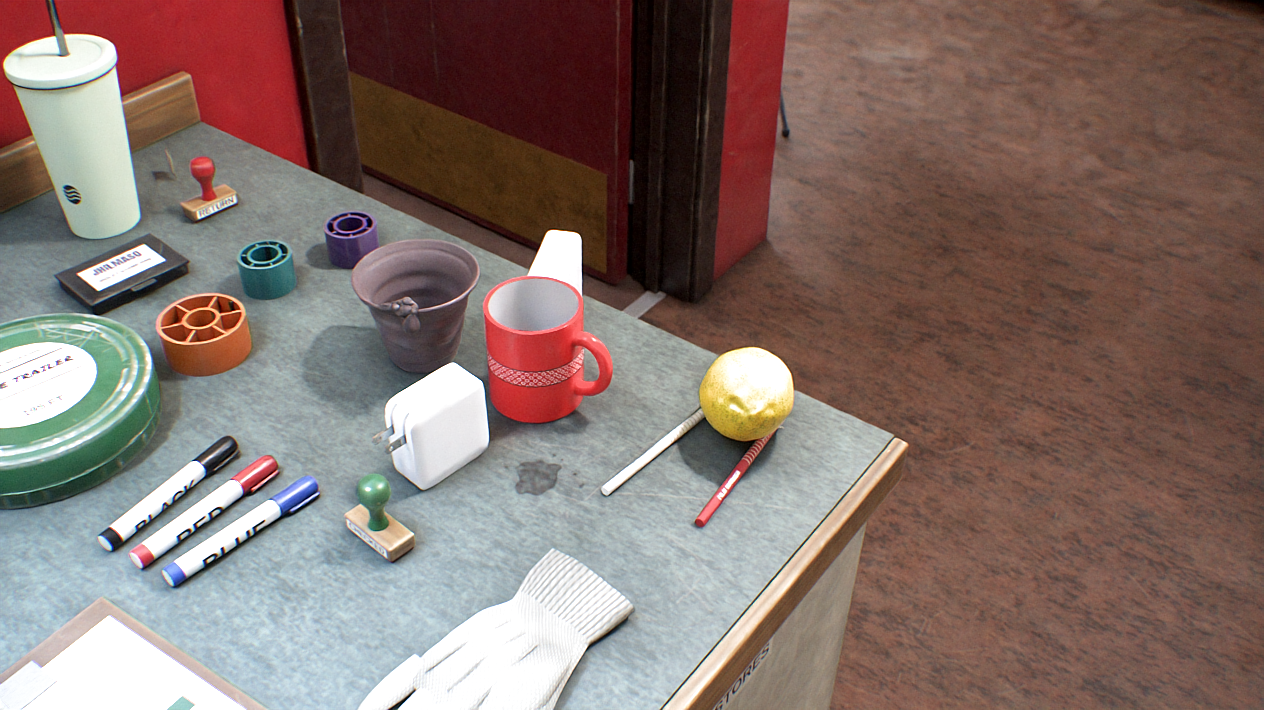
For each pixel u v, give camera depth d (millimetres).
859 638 1973
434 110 2805
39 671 803
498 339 972
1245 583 2075
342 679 811
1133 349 2584
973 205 3033
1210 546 2142
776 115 2689
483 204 2864
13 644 828
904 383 2483
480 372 1066
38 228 1235
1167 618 2013
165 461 972
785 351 2559
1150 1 4096
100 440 931
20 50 1142
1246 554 2128
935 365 2530
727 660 831
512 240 2872
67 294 1147
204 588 870
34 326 1028
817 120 3371
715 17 2283
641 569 892
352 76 2931
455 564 893
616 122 2473
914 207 3020
